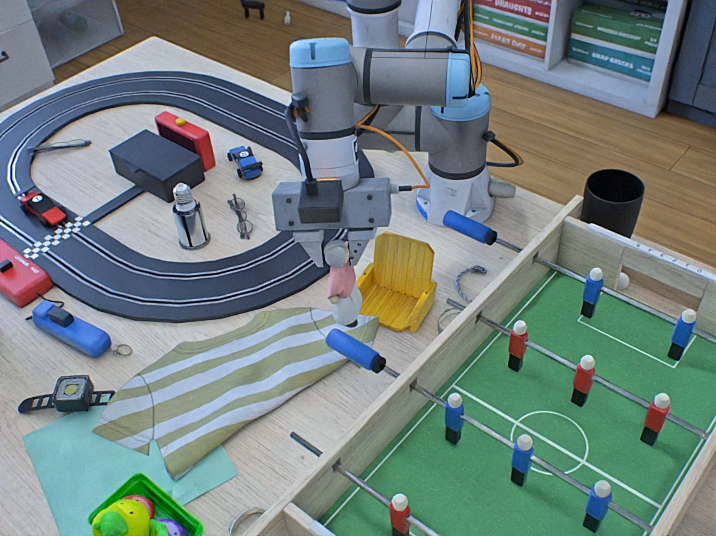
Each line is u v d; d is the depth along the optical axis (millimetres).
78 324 1073
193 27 3004
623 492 843
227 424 947
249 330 1085
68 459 947
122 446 956
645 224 2031
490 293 959
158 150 1336
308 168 746
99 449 956
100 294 1146
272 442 951
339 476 835
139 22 3062
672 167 2200
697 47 2200
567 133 2350
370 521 835
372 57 859
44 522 889
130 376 1039
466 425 917
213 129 1466
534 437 900
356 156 835
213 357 1049
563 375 963
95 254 1211
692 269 963
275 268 1166
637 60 2410
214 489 908
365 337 1063
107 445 960
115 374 1043
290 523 769
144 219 1281
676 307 1067
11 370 1059
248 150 1360
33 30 2506
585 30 2461
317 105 793
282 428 965
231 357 1047
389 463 886
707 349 980
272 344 1050
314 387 1009
